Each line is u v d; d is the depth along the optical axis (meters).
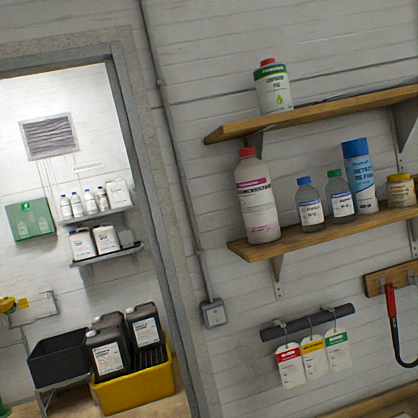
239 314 1.025
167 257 0.971
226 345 1.024
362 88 1.046
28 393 3.397
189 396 1.042
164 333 3.499
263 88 0.865
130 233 3.467
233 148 0.988
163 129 0.949
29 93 3.219
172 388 2.975
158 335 3.258
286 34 0.993
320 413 1.095
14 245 3.284
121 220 3.443
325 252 1.061
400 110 1.032
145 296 3.536
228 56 0.968
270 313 1.042
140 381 2.906
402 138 1.050
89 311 3.447
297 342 1.064
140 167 0.941
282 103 0.858
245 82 0.981
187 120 0.959
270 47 0.988
